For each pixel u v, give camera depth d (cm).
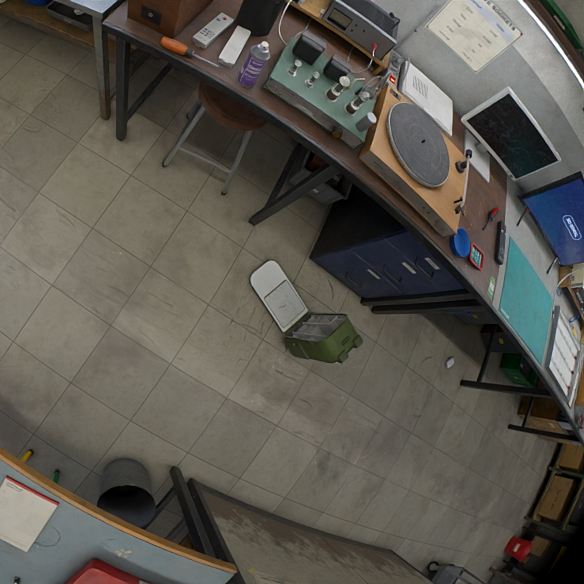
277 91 84.3
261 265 155.3
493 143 75.5
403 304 129.1
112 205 161.5
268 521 115.0
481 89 75.3
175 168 166.5
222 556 74.7
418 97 85.2
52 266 154.4
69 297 151.5
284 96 84.3
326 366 145.9
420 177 72.8
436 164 74.2
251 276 153.9
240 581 60.7
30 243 156.5
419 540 114.5
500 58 60.5
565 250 66.9
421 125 77.0
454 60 76.6
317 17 87.5
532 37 44.8
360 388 143.0
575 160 53.6
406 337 149.0
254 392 143.2
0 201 160.7
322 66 83.1
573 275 68.3
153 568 61.1
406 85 86.0
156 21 86.5
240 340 148.7
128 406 141.1
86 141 168.7
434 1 66.0
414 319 151.3
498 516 108.7
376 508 124.8
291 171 168.3
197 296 153.0
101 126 170.8
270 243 159.3
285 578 67.4
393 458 132.4
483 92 75.4
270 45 91.3
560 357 67.8
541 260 78.6
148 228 159.4
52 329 148.1
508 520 104.8
